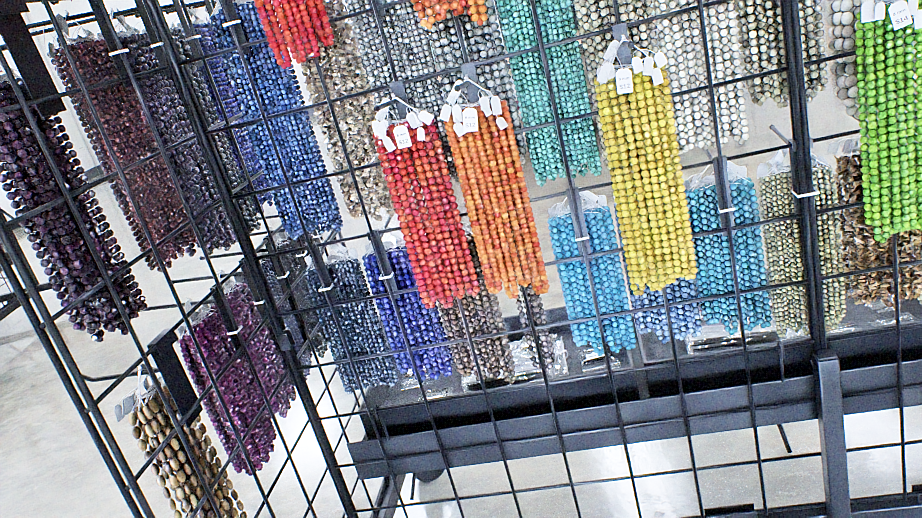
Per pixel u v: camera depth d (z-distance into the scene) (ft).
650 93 2.167
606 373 2.711
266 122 2.473
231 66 2.497
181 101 2.604
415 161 2.353
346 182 2.681
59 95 1.908
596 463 3.973
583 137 2.455
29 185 1.902
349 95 2.414
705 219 2.493
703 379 2.886
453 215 2.445
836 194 2.408
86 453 5.682
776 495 3.419
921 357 2.724
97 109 2.171
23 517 5.026
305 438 5.027
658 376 2.908
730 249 2.445
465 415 3.069
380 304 2.803
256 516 2.452
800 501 3.347
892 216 2.253
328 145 2.559
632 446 4.028
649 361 2.893
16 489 5.431
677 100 2.353
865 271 2.428
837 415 2.553
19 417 6.717
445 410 3.070
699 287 2.627
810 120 8.969
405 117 2.399
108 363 7.436
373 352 2.890
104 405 6.463
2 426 6.624
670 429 2.804
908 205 2.243
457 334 2.807
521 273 2.460
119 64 2.210
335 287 2.804
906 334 2.695
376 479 4.365
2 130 1.850
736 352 2.615
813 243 2.397
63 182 1.843
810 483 3.433
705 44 2.197
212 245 2.634
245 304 2.835
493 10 2.319
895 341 2.712
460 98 2.435
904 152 2.144
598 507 3.653
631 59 2.236
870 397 2.642
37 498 5.222
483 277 2.523
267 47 2.475
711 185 2.474
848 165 2.430
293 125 2.564
